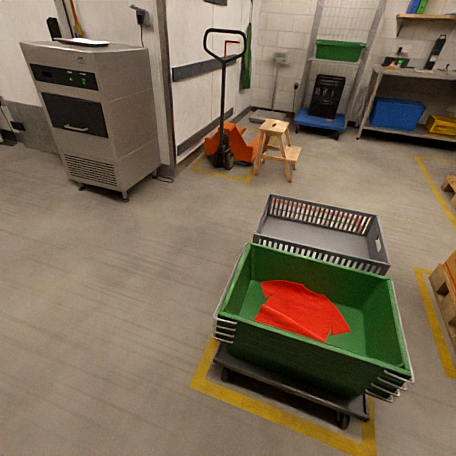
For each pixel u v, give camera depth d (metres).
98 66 1.613
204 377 1.187
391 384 0.807
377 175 2.964
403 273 1.774
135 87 1.963
